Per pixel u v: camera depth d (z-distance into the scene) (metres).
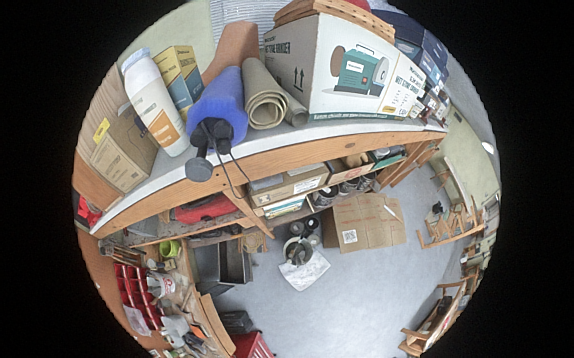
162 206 0.253
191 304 0.487
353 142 0.314
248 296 1.176
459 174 1.272
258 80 0.185
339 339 0.794
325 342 0.793
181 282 0.560
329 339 0.817
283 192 0.465
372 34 0.065
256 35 0.245
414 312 0.695
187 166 0.121
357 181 0.844
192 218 0.453
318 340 0.826
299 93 0.221
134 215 0.213
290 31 0.118
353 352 0.578
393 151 0.545
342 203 1.046
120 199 0.151
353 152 0.362
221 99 0.130
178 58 0.095
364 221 0.955
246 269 1.150
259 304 1.130
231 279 1.127
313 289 1.234
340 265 1.367
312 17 0.060
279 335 0.894
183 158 0.204
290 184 0.431
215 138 0.166
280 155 0.273
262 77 0.191
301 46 0.129
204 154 0.149
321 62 0.131
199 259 1.354
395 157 0.564
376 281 1.201
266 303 1.141
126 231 0.397
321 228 1.610
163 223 0.492
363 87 0.184
